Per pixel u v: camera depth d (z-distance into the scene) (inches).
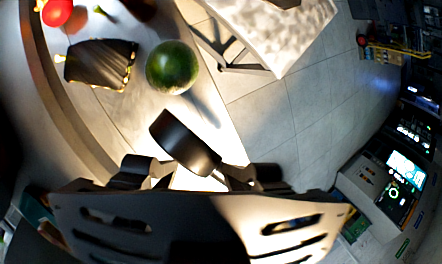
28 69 2.84
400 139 72.66
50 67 5.30
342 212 2.17
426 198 35.24
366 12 30.46
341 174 85.74
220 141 11.98
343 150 81.66
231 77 42.27
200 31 33.82
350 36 45.33
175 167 5.44
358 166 80.81
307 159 70.50
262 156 59.44
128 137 9.62
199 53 8.66
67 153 6.42
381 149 79.52
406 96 84.96
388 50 32.91
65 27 4.21
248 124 51.00
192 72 6.02
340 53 48.28
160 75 5.41
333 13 13.70
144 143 10.21
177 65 5.36
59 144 5.95
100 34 5.86
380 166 71.40
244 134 52.32
